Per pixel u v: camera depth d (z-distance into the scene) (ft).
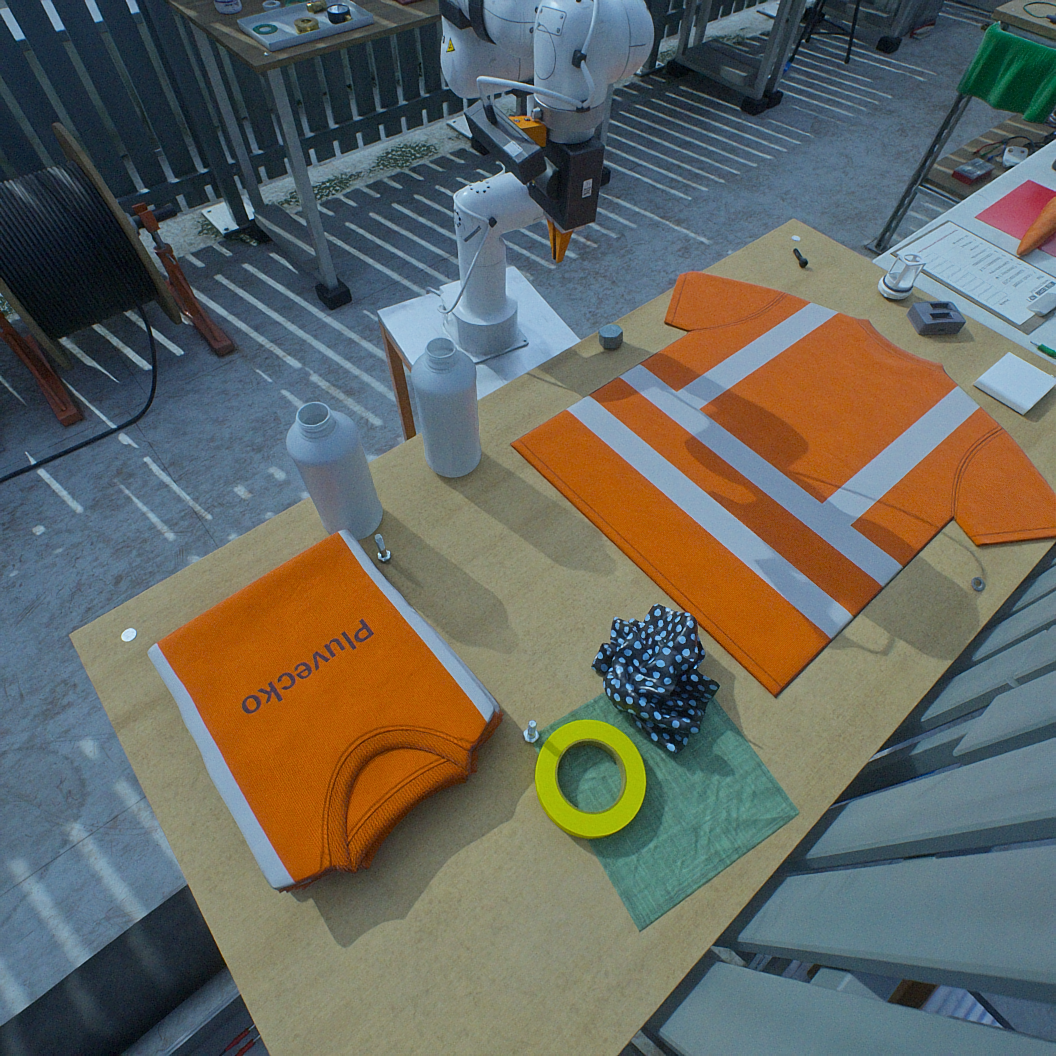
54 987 3.889
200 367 7.090
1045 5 6.442
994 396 3.422
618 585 2.757
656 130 10.291
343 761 2.147
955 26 12.956
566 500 2.999
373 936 2.038
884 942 1.319
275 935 2.033
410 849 2.177
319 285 7.614
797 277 3.983
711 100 10.912
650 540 2.870
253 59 5.479
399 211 8.855
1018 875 1.140
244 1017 3.947
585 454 3.136
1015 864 1.175
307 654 2.363
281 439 6.548
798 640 2.620
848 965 1.448
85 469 6.277
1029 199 4.904
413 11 6.133
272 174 8.580
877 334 3.687
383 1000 1.949
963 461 3.170
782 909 1.972
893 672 2.570
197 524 5.958
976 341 3.691
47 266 5.629
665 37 12.309
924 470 3.132
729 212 9.040
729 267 4.022
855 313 3.804
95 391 6.853
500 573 2.775
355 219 8.724
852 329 3.700
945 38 12.609
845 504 3.007
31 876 4.364
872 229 8.894
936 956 1.136
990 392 3.427
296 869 1.971
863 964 1.377
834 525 2.939
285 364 7.149
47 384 6.430
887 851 1.777
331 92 8.363
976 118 10.785
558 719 2.430
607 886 2.131
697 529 2.909
